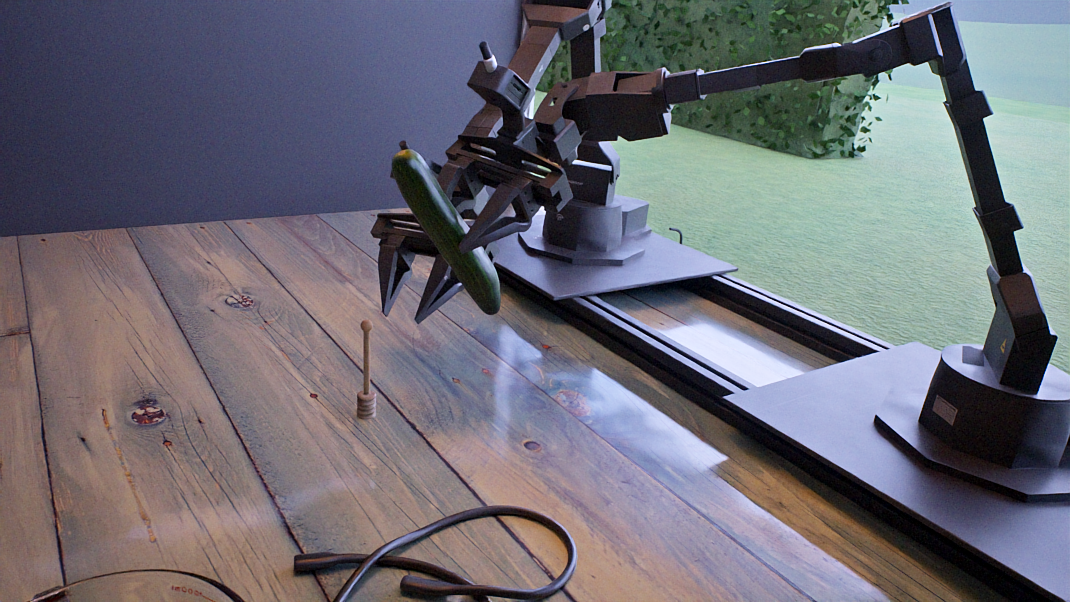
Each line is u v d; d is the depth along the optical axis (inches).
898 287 155.66
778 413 31.60
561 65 439.48
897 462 28.74
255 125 54.97
